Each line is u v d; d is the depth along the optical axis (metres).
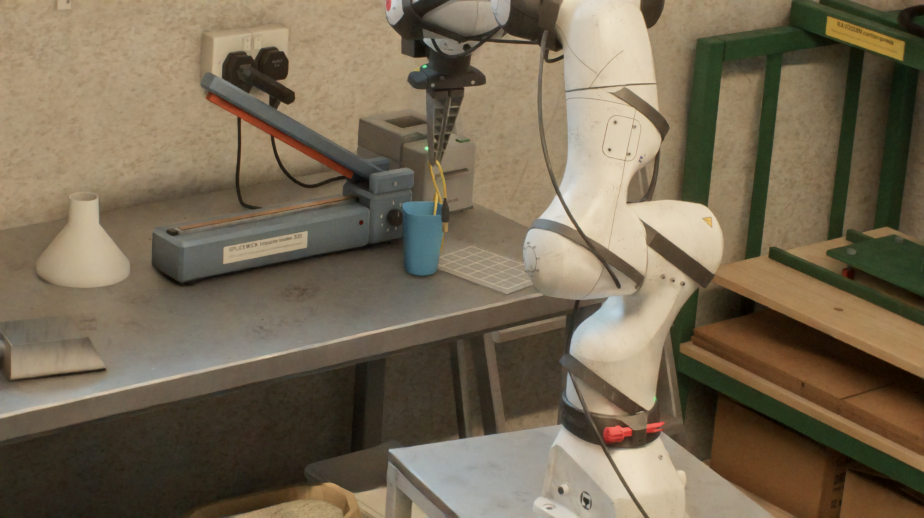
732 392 4.597
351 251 3.707
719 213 4.754
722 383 4.616
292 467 4.258
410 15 3.264
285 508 3.750
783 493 4.646
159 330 3.355
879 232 4.926
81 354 3.175
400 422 4.388
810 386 4.458
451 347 4.139
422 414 4.417
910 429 4.287
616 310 2.940
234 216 3.611
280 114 3.556
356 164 3.677
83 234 3.501
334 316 3.450
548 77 4.351
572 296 2.859
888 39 4.465
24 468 3.892
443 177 3.538
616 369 2.901
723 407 4.742
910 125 4.937
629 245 2.848
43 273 3.500
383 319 3.452
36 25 3.648
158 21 3.787
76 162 3.773
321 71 4.023
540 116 2.797
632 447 2.926
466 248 3.746
